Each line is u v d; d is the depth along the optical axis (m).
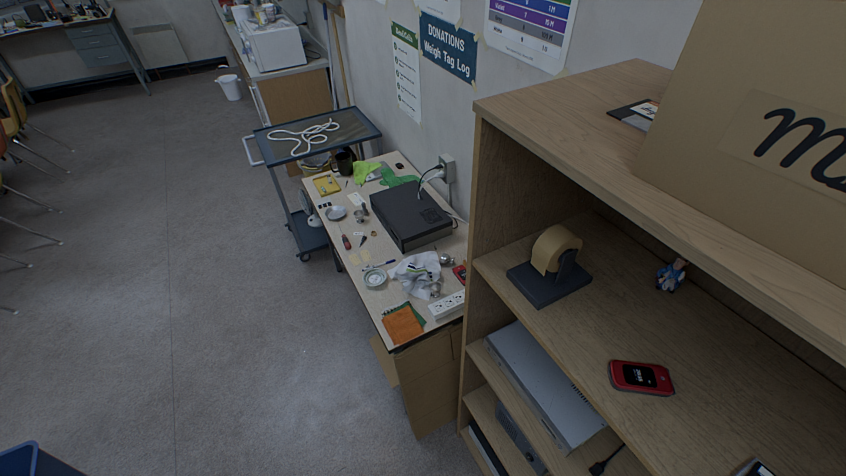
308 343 2.134
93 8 4.086
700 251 0.365
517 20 1.021
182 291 2.428
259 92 2.841
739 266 0.349
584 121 0.563
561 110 0.591
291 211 3.004
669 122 0.397
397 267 1.541
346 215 1.806
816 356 0.660
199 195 3.190
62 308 2.347
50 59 4.520
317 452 1.720
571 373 0.670
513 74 1.115
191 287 2.451
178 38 4.955
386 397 1.900
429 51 1.505
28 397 1.932
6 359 2.093
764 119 0.328
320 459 1.699
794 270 0.344
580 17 0.849
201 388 1.951
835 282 0.330
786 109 0.313
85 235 2.846
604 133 0.535
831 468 0.554
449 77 1.444
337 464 1.683
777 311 0.323
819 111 0.296
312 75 2.917
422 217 1.645
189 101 4.621
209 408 1.875
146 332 2.207
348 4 2.142
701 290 0.796
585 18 0.839
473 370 1.313
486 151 0.682
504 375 1.083
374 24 1.909
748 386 0.646
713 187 0.385
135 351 2.117
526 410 1.010
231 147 3.772
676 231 0.385
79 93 4.835
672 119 0.394
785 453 0.571
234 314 2.288
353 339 2.147
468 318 1.051
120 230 2.880
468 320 1.059
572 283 0.790
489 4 1.097
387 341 1.306
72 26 4.033
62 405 1.900
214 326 2.228
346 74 2.681
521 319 0.764
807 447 0.576
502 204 0.803
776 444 0.580
